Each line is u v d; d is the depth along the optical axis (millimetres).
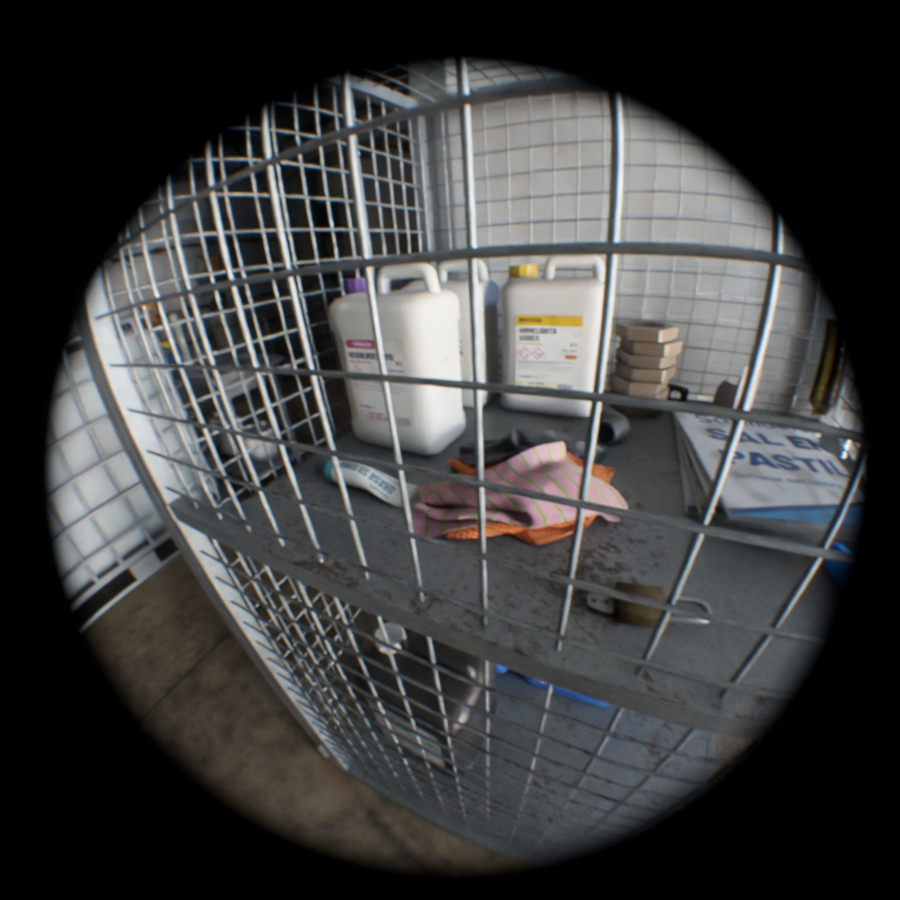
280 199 4353
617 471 525
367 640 1291
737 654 268
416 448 595
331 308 543
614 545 395
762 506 383
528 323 640
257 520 477
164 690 1101
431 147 763
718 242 627
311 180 4043
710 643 282
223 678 1160
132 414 341
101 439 1348
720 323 698
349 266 147
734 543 379
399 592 268
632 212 671
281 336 4813
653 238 678
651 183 628
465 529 416
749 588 324
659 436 612
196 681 1144
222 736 982
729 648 275
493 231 808
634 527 418
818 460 454
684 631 295
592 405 136
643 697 190
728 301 641
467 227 123
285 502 510
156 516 1599
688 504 436
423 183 769
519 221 774
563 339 631
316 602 1453
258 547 320
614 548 391
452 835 767
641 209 660
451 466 546
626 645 291
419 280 718
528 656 218
